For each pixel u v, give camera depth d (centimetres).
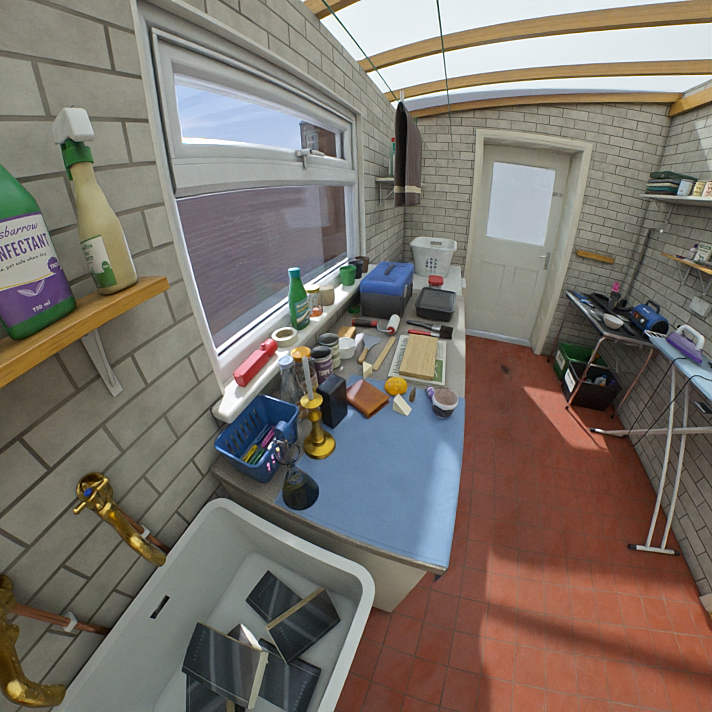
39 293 18.0
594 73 81.8
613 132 120.9
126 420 38.6
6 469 19.6
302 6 49.2
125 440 38.5
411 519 48.7
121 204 30.8
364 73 99.1
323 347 85.8
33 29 12.0
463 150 184.5
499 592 90.3
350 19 65.2
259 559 67.2
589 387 167.7
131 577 37.9
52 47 14.3
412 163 84.0
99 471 33.5
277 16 43.6
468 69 107.3
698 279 91.5
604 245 168.0
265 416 71.4
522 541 107.9
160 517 46.4
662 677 41.9
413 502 51.9
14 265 15.1
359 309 132.3
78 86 18.8
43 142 17.9
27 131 15.9
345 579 47.2
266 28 42.5
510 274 245.0
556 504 119.9
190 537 47.6
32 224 15.9
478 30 69.9
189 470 54.5
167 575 40.7
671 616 55.8
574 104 124.7
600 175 142.6
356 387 81.4
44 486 24.4
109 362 34.6
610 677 49.2
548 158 171.3
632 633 57.7
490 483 140.5
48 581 22.9
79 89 19.0
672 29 42.9
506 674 62.1
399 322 121.1
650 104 96.9
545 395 197.2
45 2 11.6
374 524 48.6
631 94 98.5
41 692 11.1
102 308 21.9
